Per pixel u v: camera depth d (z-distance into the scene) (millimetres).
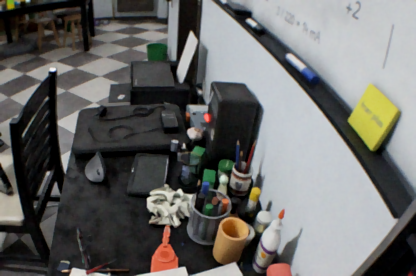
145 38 4081
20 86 3114
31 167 1202
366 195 451
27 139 1089
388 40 313
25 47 3769
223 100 849
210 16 1357
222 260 788
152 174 989
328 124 547
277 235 692
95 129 1101
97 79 3131
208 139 1025
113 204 931
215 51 1350
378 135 364
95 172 971
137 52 3672
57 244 839
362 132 396
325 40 477
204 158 1071
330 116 424
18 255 1501
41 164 1359
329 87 496
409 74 292
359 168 464
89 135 1080
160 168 1008
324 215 594
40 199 1403
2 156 1543
